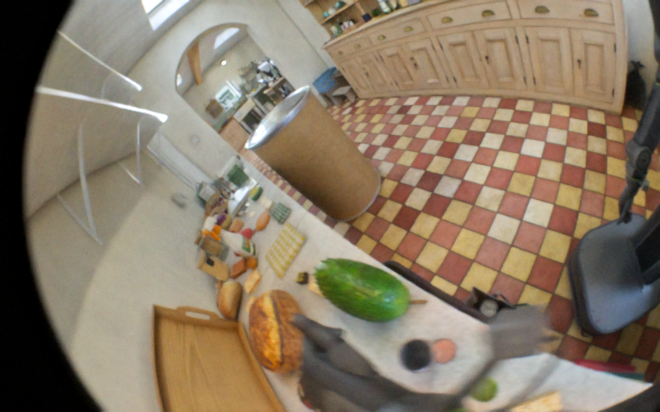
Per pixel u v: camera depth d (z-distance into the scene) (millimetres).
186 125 2178
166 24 1364
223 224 940
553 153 1149
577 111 1182
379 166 1944
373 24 1784
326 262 359
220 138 2576
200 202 1523
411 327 344
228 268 756
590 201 858
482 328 72
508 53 1316
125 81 679
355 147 1624
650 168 640
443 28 1475
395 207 1578
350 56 2417
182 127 2142
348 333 390
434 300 357
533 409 145
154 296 384
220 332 464
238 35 4437
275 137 1154
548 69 1192
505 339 62
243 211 967
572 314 634
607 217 751
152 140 1837
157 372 178
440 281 1103
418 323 343
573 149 1072
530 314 61
